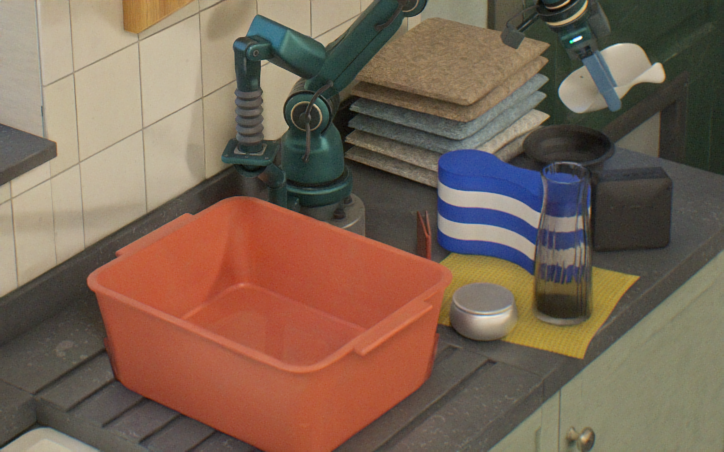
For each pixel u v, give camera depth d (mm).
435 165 3129
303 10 3178
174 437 2555
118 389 2661
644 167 3203
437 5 3497
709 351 3128
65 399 2643
